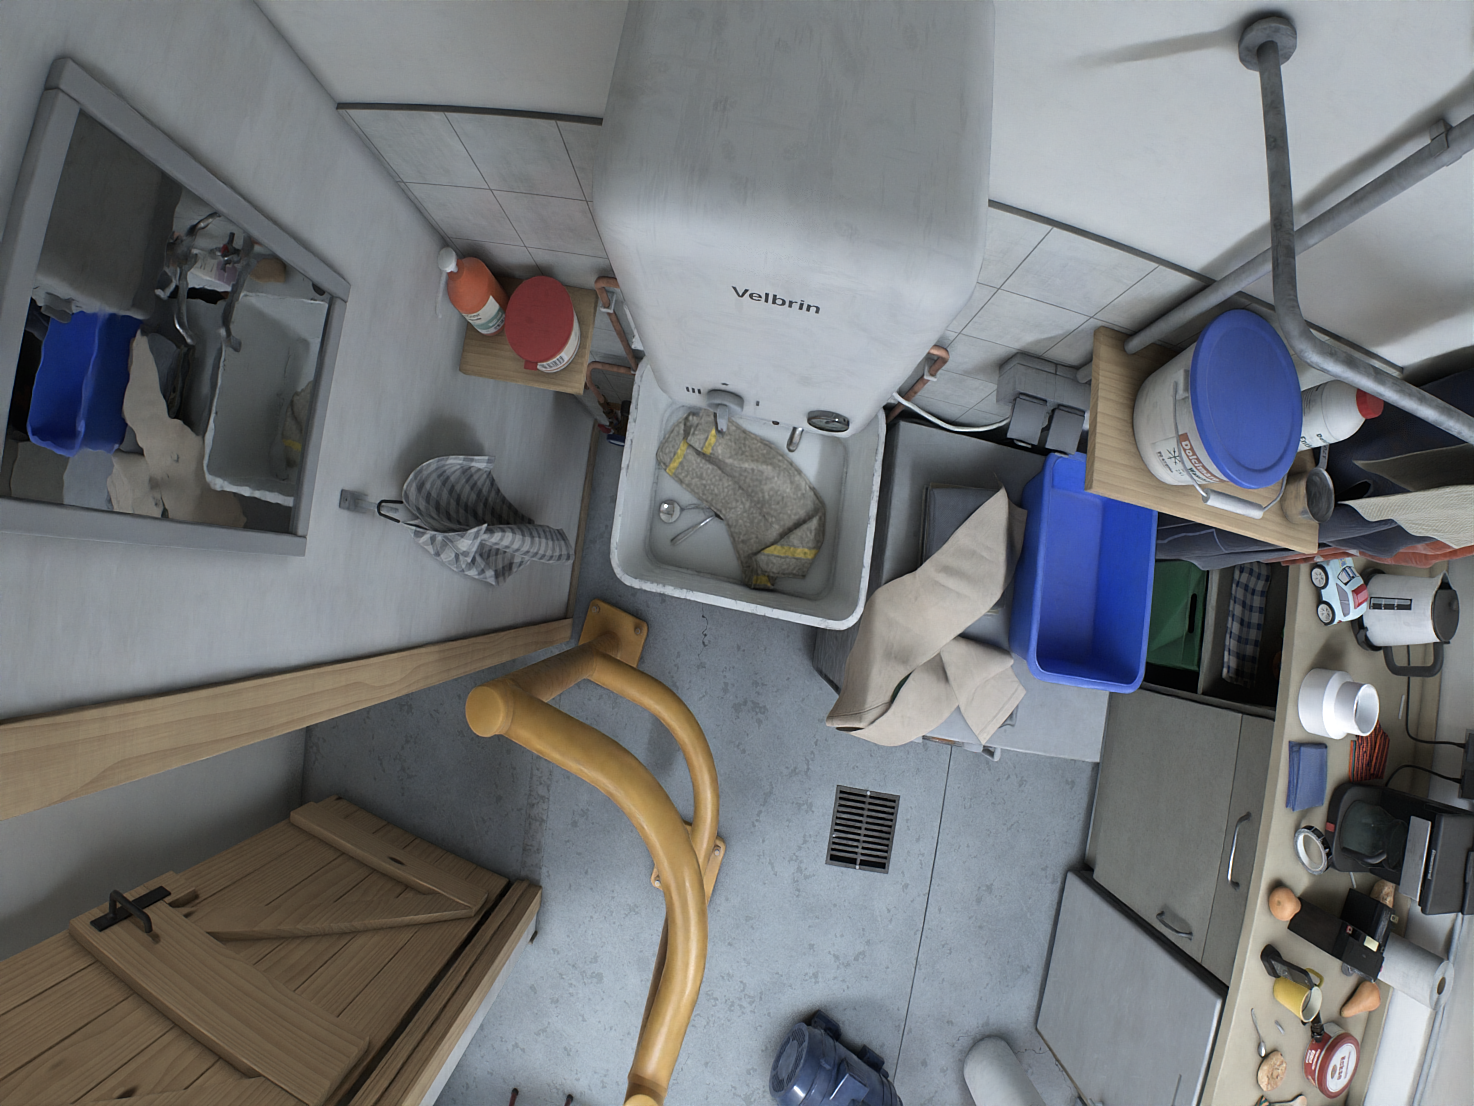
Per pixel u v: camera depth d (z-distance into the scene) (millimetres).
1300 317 303
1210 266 581
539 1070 1997
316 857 1651
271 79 504
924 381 1047
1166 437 679
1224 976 1227
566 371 1019
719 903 2030
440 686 2064
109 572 411
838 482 1429
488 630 1352
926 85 327
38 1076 641
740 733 2058
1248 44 324
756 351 476
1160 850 1573
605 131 335
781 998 2012
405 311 847
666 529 1424
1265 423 598
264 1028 999
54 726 352
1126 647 1110
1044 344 860
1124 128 455
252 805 1766
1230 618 1553
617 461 2101
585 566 2084
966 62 329
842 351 440
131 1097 712
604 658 1685
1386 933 1031
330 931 1389
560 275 991
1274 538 745
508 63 540
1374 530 664
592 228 823
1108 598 1184
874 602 1240
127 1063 777
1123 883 1712
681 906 1010
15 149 272
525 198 769
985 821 2041
